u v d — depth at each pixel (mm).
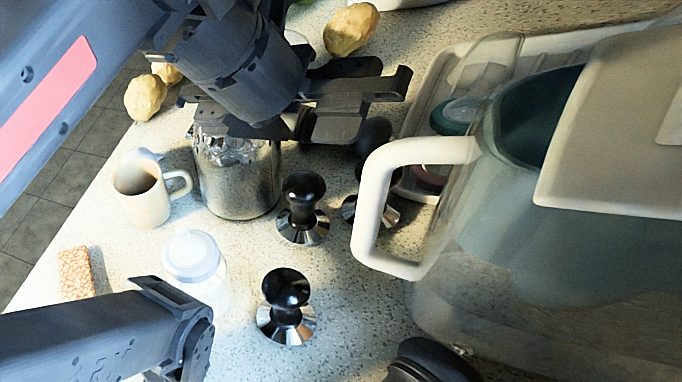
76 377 269
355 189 542
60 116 184
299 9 788
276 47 281
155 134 713
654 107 253
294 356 452
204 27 246
